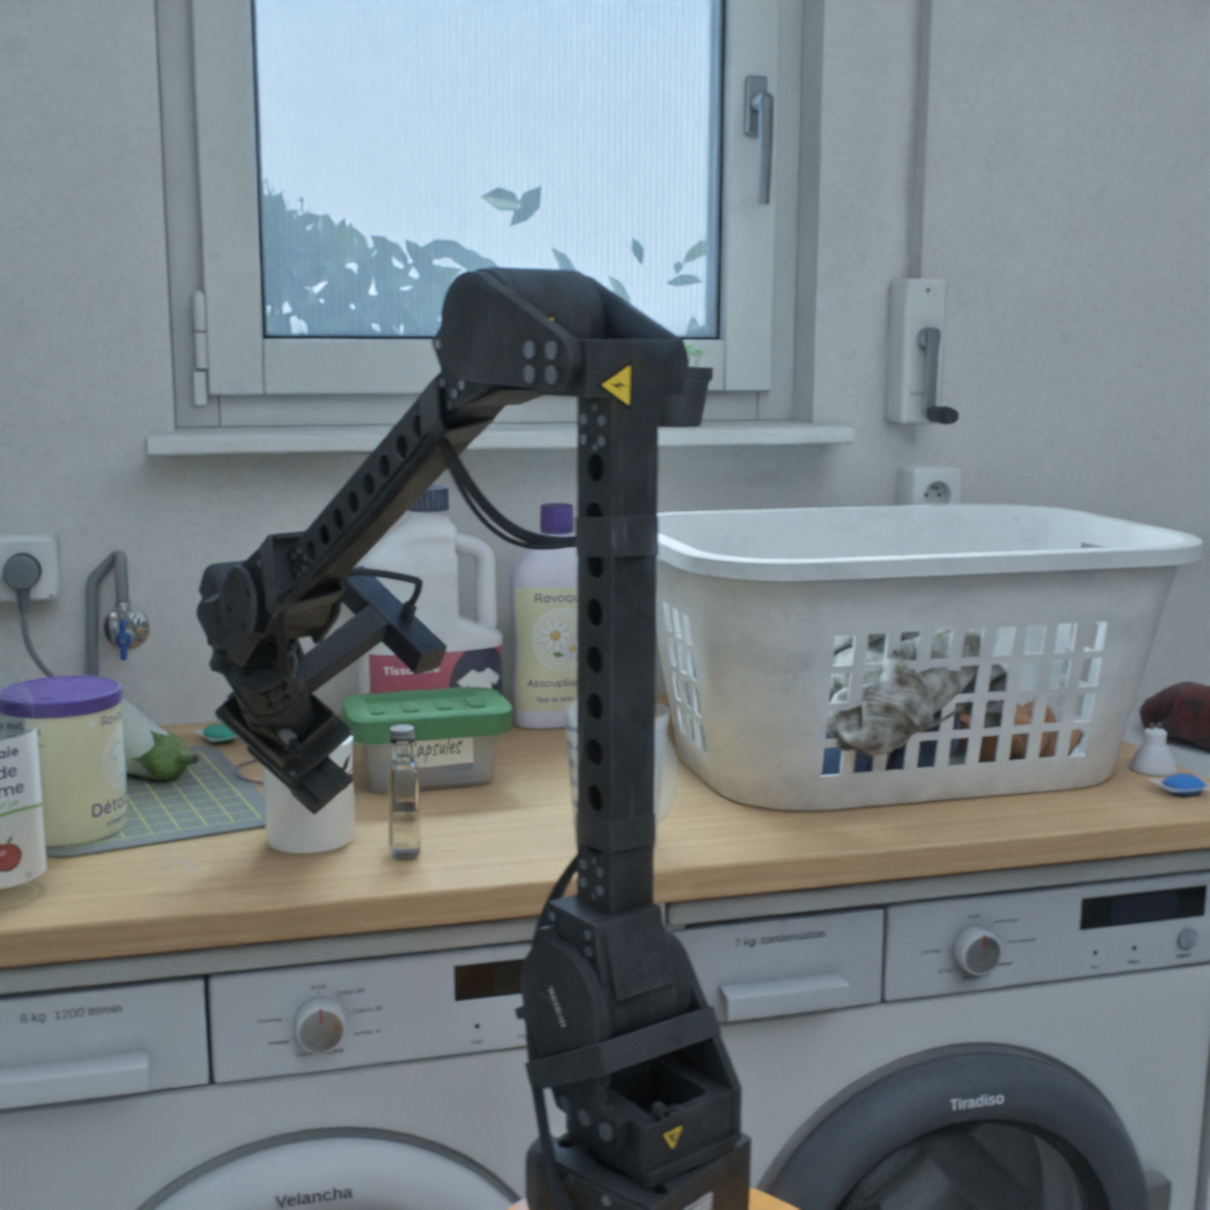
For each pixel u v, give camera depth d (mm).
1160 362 2006
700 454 1859
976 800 1470
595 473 814
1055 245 1934
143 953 1173
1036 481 1989
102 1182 1238
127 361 1663
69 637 1700
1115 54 1908
